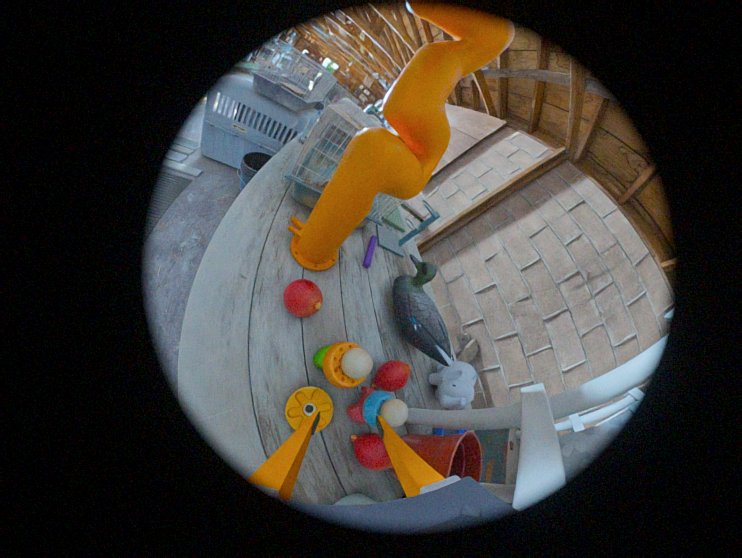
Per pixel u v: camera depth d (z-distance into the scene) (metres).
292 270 0.256
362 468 0.125
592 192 0.556
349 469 0.112
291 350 0.186
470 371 0.358
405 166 0.184
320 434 0.132
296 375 0.169
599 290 0.501
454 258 1.269
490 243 1.082
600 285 0.503
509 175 1.031
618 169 0.361
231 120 0.349
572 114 0.357
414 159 0.200
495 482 0.148
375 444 0.142
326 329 0.258
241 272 0.167
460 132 1.411
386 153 0.149
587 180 0.575
